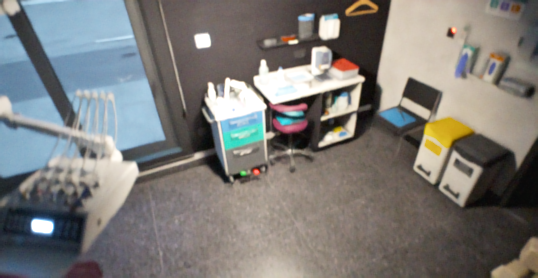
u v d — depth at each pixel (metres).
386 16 3.558
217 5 2.671
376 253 2.560
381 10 3.480
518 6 2.353
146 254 2.583
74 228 1.383
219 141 2.985
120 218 2.903
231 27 2.829
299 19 2.996
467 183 2.793
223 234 2.737
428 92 3.234
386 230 2.747
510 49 2.493
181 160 3.379
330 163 3.516
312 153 3.513
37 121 1.864
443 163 3.008
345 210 2.943
